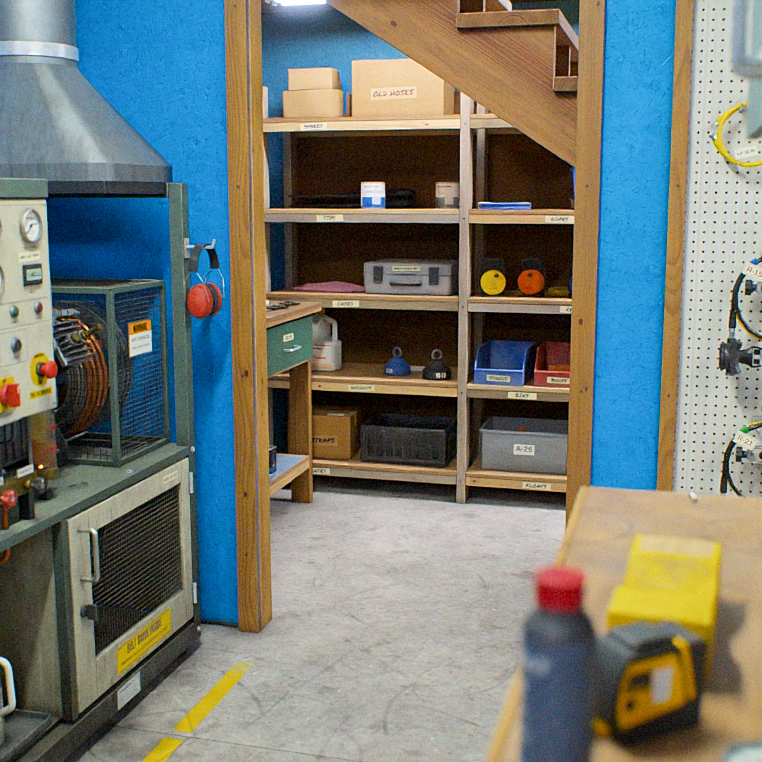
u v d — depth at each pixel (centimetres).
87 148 263.0
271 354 411.9
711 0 269.2
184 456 302.0
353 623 337.5
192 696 287.6
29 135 267.3
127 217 320.8
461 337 458.1
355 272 513.8
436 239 500.9
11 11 268.4
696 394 295.1
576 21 476.0
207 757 255.9
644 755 81.3
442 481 470.9
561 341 493.1
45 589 247.2
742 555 127.0
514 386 456.0
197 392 323.9
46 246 231.6
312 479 471.7
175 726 271.0
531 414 502.3
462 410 463.1
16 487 227.8
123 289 278.6
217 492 327.6
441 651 316.5
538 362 463.9
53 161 264.7
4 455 262.1
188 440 304.0
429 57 303.1
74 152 263.8
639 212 281.7
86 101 274.6
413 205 501.2
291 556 400.8
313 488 494.9
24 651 251.6
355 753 258.0
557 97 295.6
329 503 470.6
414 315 509.5
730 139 273.3
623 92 277.9
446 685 294.3
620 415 291.5
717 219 277.3
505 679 297.9
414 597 359.6
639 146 279.0
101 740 263.8
